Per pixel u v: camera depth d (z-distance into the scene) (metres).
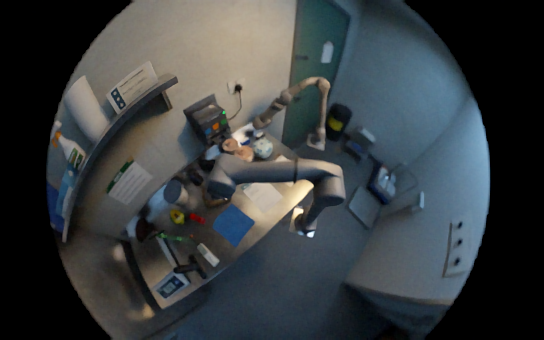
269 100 0.882
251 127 0.928
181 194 0.623
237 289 1.115
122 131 0.283
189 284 0.464
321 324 0.823
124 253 0.416
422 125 0.790
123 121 0.170
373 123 1.577
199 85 0.458
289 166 0.209
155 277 0.377
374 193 1.684
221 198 0.447
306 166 0.207
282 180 0.219
